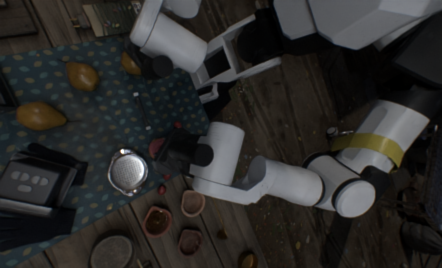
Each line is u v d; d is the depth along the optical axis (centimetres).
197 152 29.7
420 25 35.0
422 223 297.3
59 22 52.0
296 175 38.0
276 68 203.9
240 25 66.3
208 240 66.3
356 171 39.2
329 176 40.1
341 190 36.8
